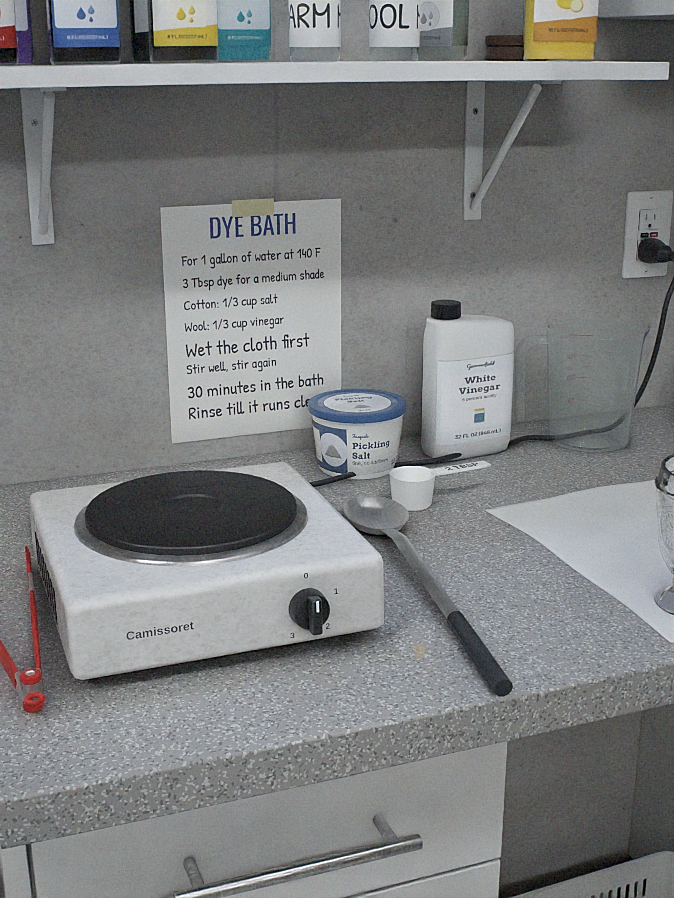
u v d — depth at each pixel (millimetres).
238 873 902
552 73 1186
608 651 958
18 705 883
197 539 957
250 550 956
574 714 919
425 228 1429
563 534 1190
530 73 1178
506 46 1307
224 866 896
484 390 1394
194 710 876
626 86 1465
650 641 974
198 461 1413
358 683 913
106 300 1320
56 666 939
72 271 1297
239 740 837
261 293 1379
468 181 1424
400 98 1368
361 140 1367
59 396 1334
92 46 1068
